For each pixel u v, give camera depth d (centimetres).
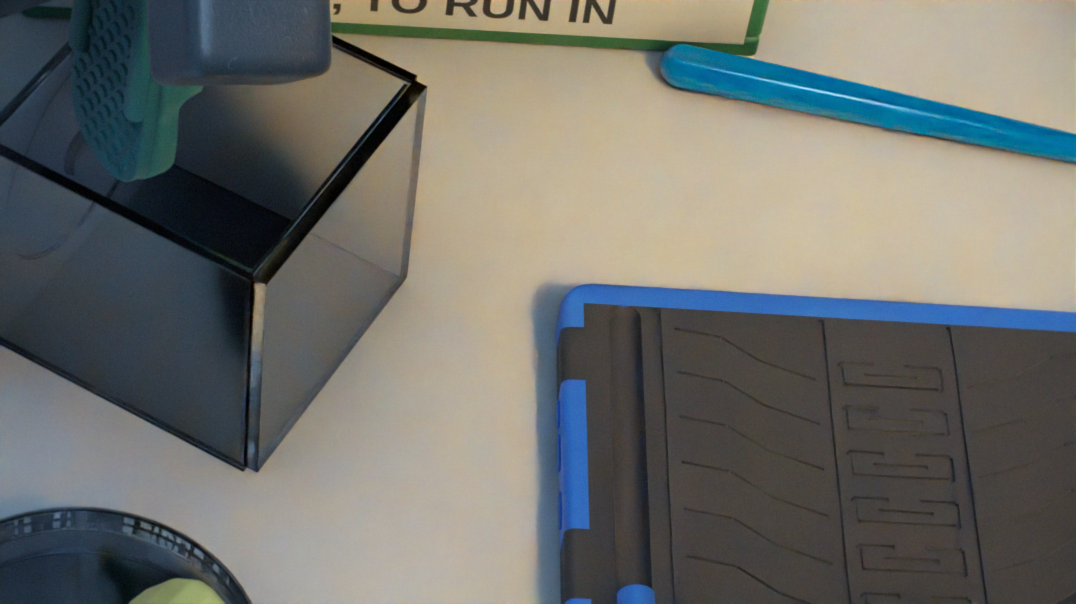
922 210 74.4
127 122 56.8
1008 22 79.5
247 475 66.4
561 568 65.3
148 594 43.4
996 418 68.6
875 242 73.5
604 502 65.6
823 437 67.6
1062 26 79.6
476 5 75.2
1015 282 73.2
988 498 67.0
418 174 73.2
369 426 67.8
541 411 68.6
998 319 70.7
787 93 75.4
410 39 76.3
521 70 76.0
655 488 66.1
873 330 70.0
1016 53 78.7
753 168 74.7
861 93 75.6
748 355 69.1
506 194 73.1
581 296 69.6
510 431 68.1
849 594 64.8
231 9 41.2
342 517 66.0
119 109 56.9
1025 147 75.7
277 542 65.3
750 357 69.1
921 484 67.0
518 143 74.3
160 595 42.9
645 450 66.8
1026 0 80.1
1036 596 65.3
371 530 65.8
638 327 69.3
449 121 74.5
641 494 66.1
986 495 67.0
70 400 67.2
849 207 74.2
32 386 67.4
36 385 67.4
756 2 75.5
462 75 75.7
